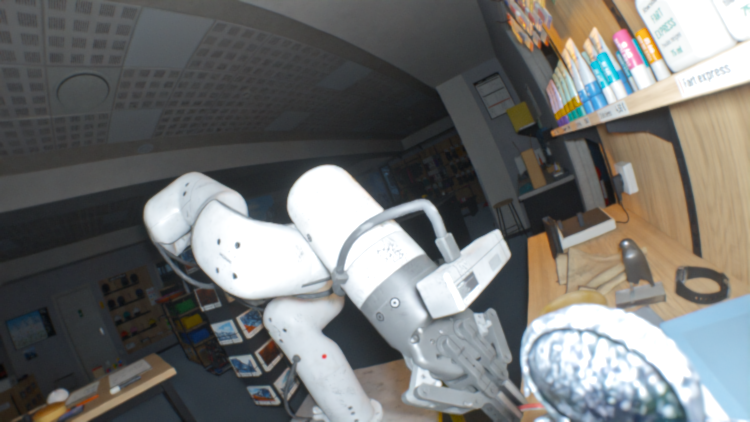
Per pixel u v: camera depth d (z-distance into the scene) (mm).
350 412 415
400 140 9261
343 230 230
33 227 2156
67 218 2660
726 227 179
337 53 2817
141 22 1139
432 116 7614
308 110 4063
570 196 1711
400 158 9369
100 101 1473
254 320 1141
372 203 254
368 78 3778
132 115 1954
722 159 166
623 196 627
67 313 3190
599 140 698
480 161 3934
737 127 131
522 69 1877
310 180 258
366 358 2324
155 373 673
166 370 688
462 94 3850
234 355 1073
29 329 2405
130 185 2488
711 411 56
